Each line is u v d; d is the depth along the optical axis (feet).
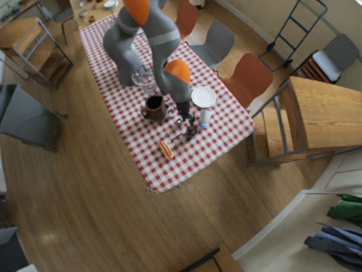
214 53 5.224
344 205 2.308
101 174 5.201
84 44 4.072
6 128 2.893
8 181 4.709
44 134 4.559
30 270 3.332
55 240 4.219
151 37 1.788
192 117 2.688
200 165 3.072
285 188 5.245
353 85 4.583
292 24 5.746
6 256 3.487
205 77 3.750
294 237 3.313
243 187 5.250
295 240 3.178
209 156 3.139
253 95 4.646
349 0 2.881
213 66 5.064
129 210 4.871
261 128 5.075
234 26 7.951
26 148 5.285
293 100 2.915
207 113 3.244
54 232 4.322
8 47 3.231
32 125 3.935
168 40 1.804
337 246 1.689
